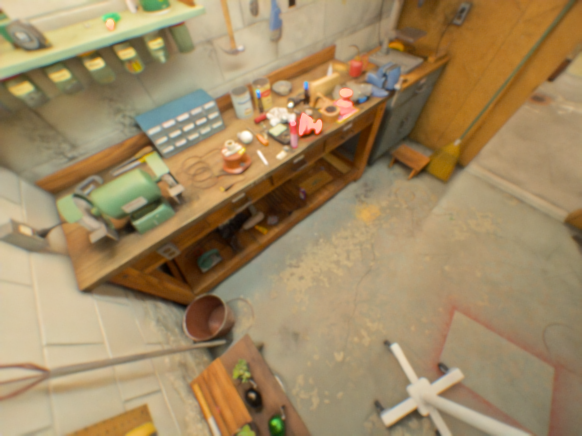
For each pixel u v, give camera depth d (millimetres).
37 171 938
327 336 1403
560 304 1428
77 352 618
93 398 573
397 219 1836
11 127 809
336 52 1600
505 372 1257
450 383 1155
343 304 1501
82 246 855
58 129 896
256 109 1295
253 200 1153
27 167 909
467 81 1695
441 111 1962
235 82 1252
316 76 1465
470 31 1521
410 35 1452
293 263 1678
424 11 1650
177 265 1620
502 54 1467
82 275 790
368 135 1617
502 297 1470
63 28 729
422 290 1522
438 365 1268
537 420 1144
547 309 1417
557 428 1125
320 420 1191
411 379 1173
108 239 866
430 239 1723
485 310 1434
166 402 795
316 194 1814
